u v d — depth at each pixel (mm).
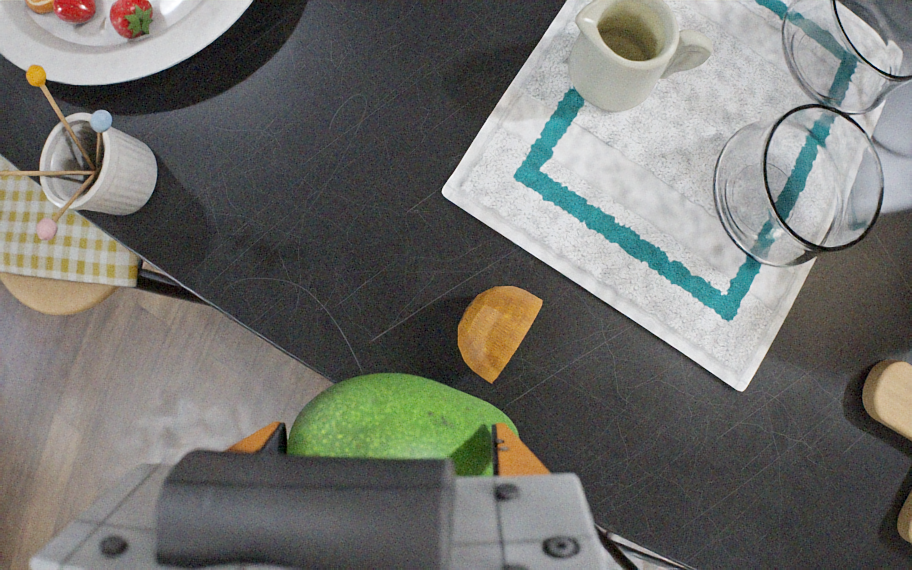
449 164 344
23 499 1319
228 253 351
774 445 324
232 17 332
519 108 339
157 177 357
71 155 321
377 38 350
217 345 1293
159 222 355
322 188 349
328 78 351
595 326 335
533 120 338
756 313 325
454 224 343
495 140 339
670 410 330
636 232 332
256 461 112
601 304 335
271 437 198
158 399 1299
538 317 337
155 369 1302
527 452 181
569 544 106
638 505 329
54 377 1322
